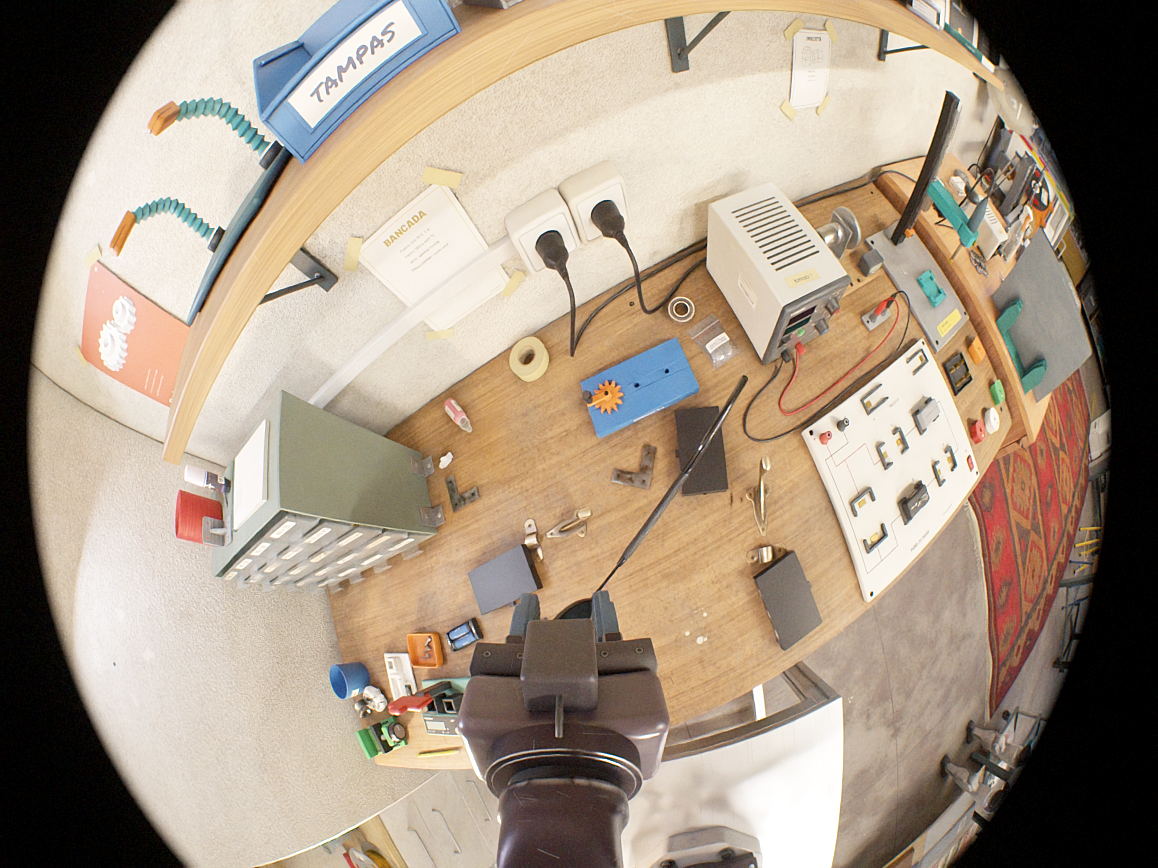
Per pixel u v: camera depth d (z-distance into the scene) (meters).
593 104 0.319
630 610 0.473
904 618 0.853
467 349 0.613
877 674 0.835
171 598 0.259
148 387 0.244
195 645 0.272
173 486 0.342
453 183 0.345
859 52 0.218
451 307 0.510
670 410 0.531
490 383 0.647
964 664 0.579
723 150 0.420
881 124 0.359
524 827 0.072
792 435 0.459
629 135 0.369
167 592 0.254
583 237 0.445
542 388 0.609
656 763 0.117
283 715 0.389
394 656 0.556
